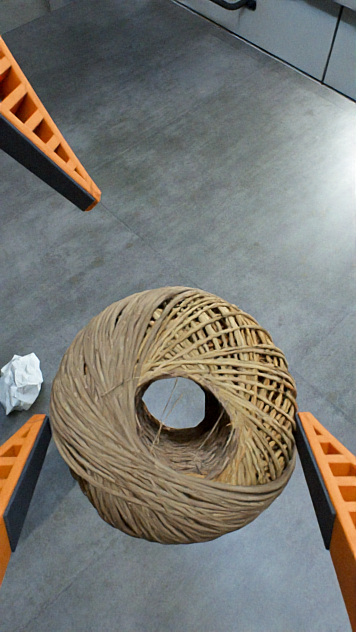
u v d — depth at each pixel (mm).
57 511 429
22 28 819
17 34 810
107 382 146
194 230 591
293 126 686
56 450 456
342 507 127
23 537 418
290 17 871
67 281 554
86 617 388
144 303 158
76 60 771
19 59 774
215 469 148
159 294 163
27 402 460
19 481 138
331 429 464
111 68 760
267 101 715
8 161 656
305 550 411
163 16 834
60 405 155
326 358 502
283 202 613
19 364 467
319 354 504
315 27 846
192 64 763
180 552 411
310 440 153
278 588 397
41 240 585
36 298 543
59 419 155
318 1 814
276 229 591
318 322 524
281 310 532
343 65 850
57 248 579
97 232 591
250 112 703
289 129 683
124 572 404
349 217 599
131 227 594
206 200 616
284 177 635
